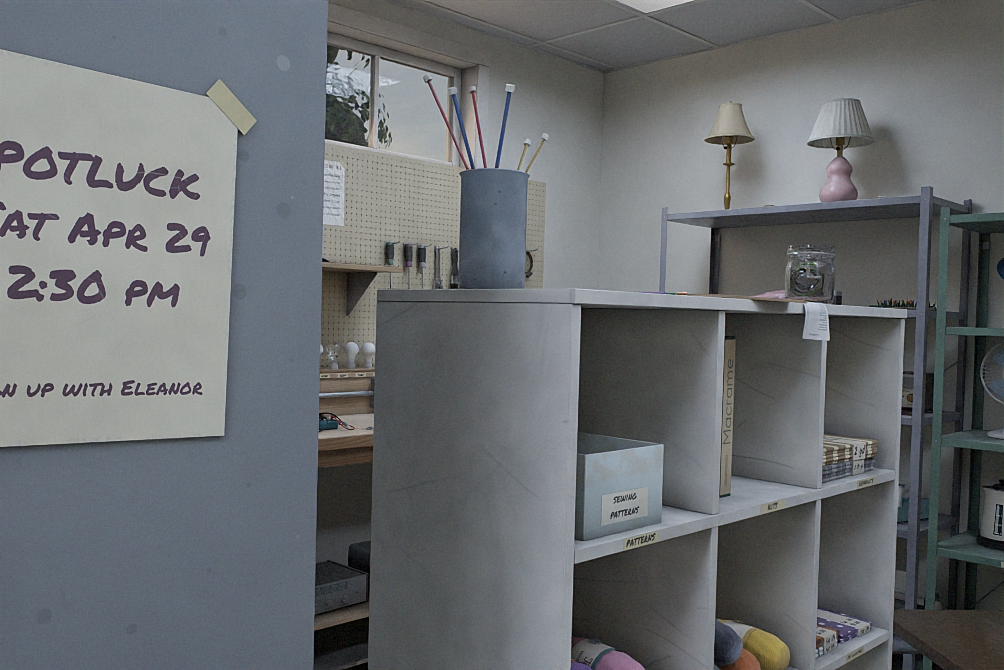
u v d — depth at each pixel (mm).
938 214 3639
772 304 1409
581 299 1087
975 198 3603
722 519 1337
